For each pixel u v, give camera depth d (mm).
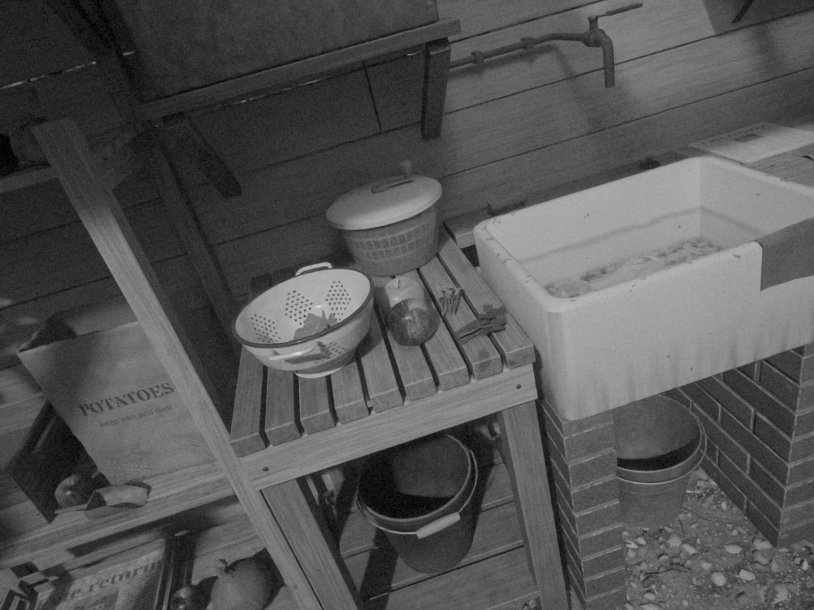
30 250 1260
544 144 1390
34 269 1280
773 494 1308
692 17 1321
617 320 932
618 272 1316
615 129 1409
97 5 1058
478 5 1218
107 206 824
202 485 1132
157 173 1195
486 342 910
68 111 1151
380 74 1240
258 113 1227
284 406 889
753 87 1432
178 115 953
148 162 1182
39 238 1252
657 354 983
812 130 1354
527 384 916
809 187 1054
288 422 851
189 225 1257
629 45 1321
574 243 1340
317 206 1346
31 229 1241
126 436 1130
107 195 834
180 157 1235
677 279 918
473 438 1655
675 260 1355
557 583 1209
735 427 1378
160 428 1131
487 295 1040
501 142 1366
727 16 1336
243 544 1593
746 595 1295
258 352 862
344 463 1615
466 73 1275
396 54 1229
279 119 1241
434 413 904
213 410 1016
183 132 972
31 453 1147
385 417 888
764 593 1292
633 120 1415
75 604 1539
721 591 1310
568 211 1299
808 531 1351
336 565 1047
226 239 1338
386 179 1272
